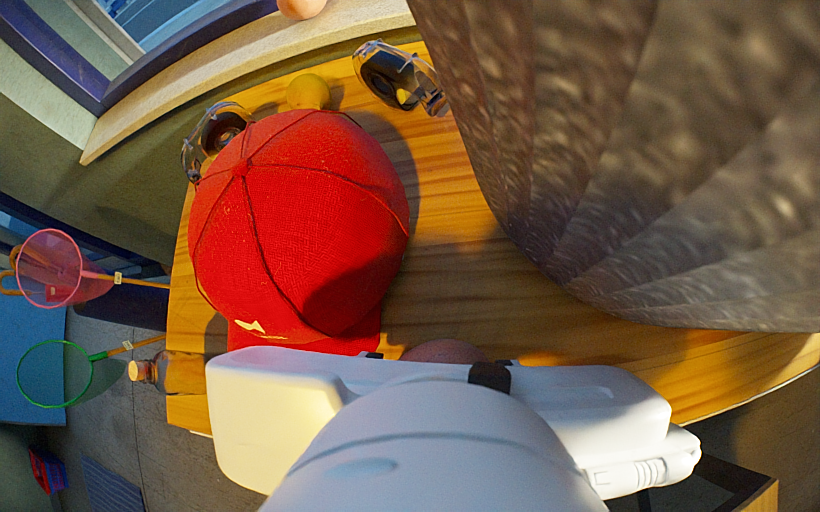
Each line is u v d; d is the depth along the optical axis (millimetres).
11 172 319
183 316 299
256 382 97
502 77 57
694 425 763
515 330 242
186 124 421
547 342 235
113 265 1290
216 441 101
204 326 290
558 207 88
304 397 96
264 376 98
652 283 79
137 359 1193
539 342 236
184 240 326
